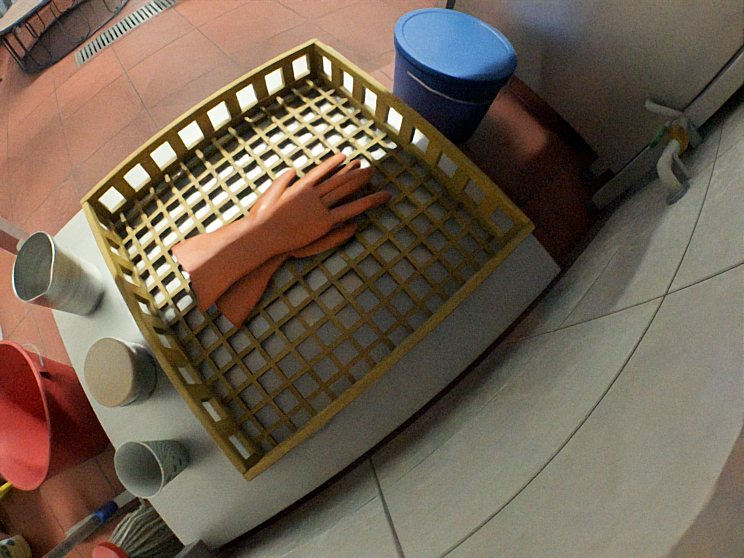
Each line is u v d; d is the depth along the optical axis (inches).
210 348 19.16
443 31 24.52
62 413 17.58
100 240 17.16
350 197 21.46
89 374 15.80
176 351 17.84
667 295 8.59
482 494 8.51
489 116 34.25
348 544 10.88
